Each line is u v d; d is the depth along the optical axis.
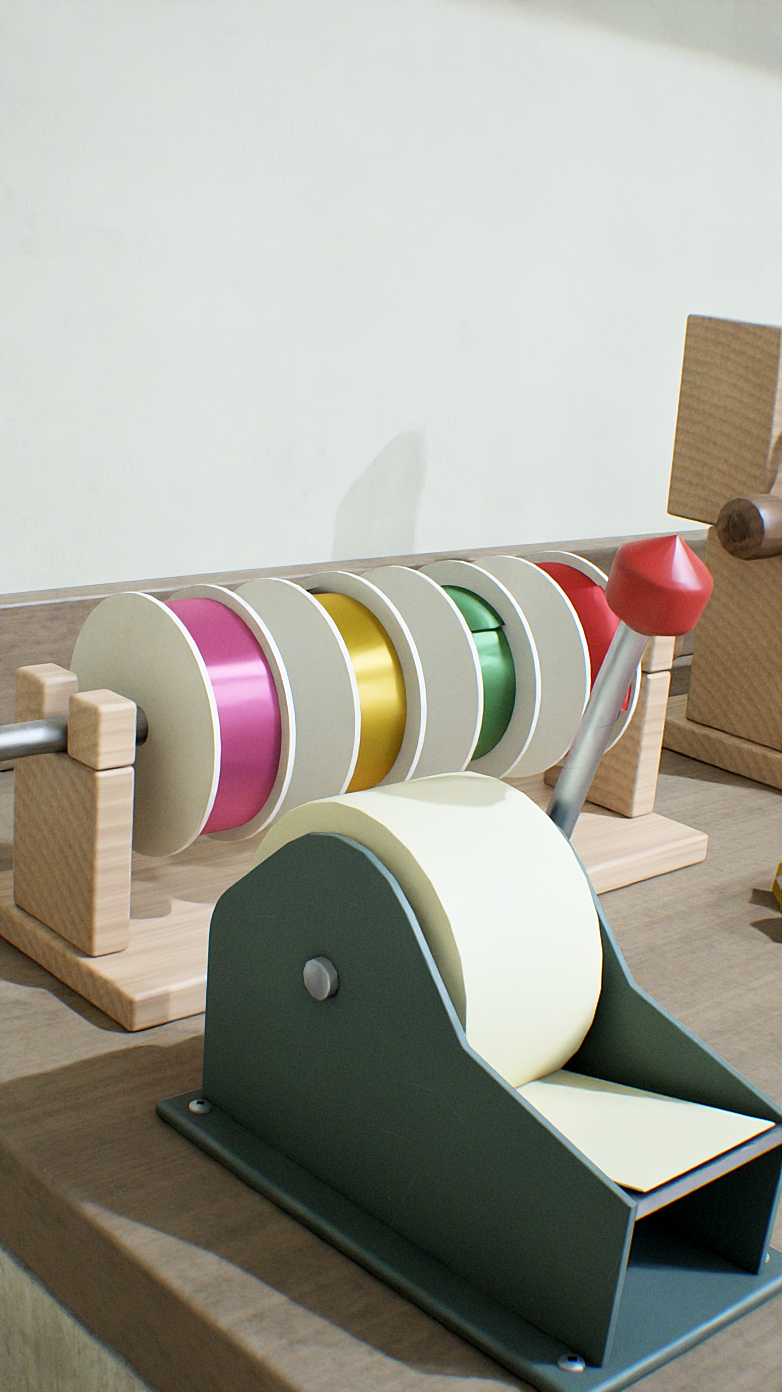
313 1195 0.384
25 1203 0.398
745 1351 0.341
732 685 0.745
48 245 0.641
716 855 0.642
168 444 0.705
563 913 0.375
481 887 0.364
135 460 0.696
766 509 0.688
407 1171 0.365
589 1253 0.325
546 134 0.804
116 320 0.671
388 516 0.800
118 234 0.661
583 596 0.590
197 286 0.693
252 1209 0.384
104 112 0.640
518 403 0.839
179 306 0.690
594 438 0.884
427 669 0.555
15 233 0.630
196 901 0.530
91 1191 0.385
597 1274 0.324
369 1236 0.369
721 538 0.702
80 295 0.657
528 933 0.367
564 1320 0.333
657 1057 0.378
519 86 0.784
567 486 0.879
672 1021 0.374
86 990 0.480
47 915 0.498
